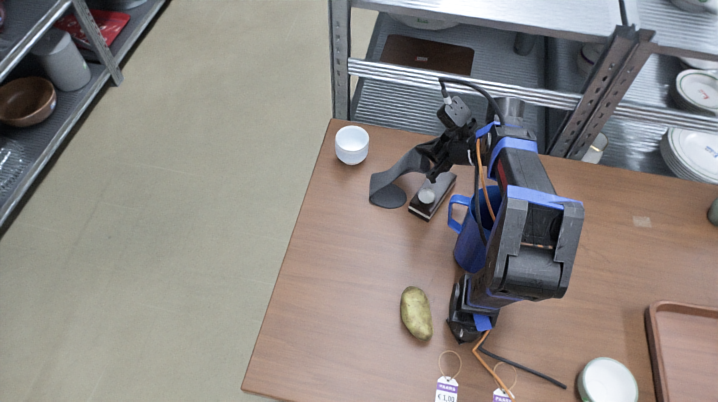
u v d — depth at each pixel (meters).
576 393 0.823
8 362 1.561
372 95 1.455
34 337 1.609
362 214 1.018
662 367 0.813
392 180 1.002
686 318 0.894
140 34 2.497
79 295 1.695
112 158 2.039
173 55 2.408
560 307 0.910
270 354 0.853
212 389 1.528
